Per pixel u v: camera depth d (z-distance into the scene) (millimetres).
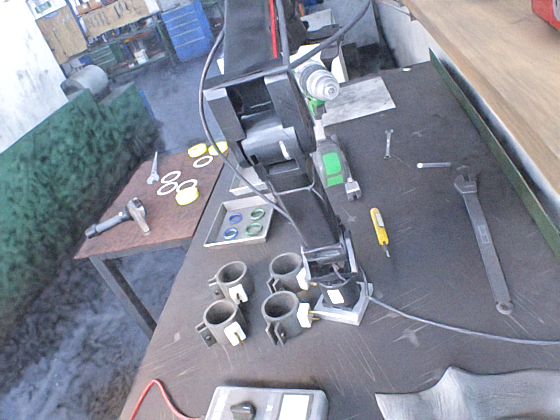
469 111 1077
